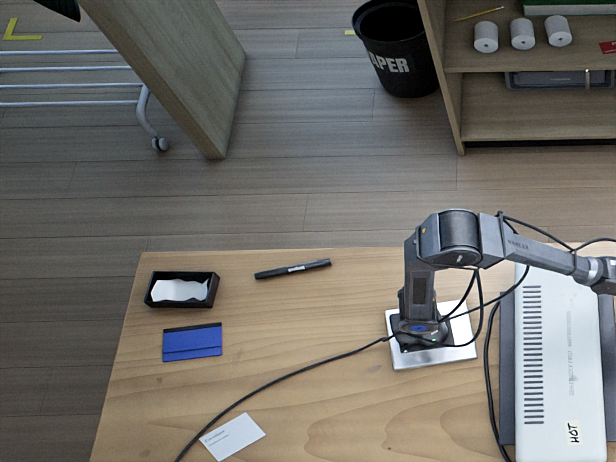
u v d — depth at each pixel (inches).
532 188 107.23
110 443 55.37
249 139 110.42
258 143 110.12
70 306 98.18
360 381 57.73
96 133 110.57
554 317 55.65
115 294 99.03
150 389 57.24
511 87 108.82
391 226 104.14
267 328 59.59
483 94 109.22
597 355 54.46
